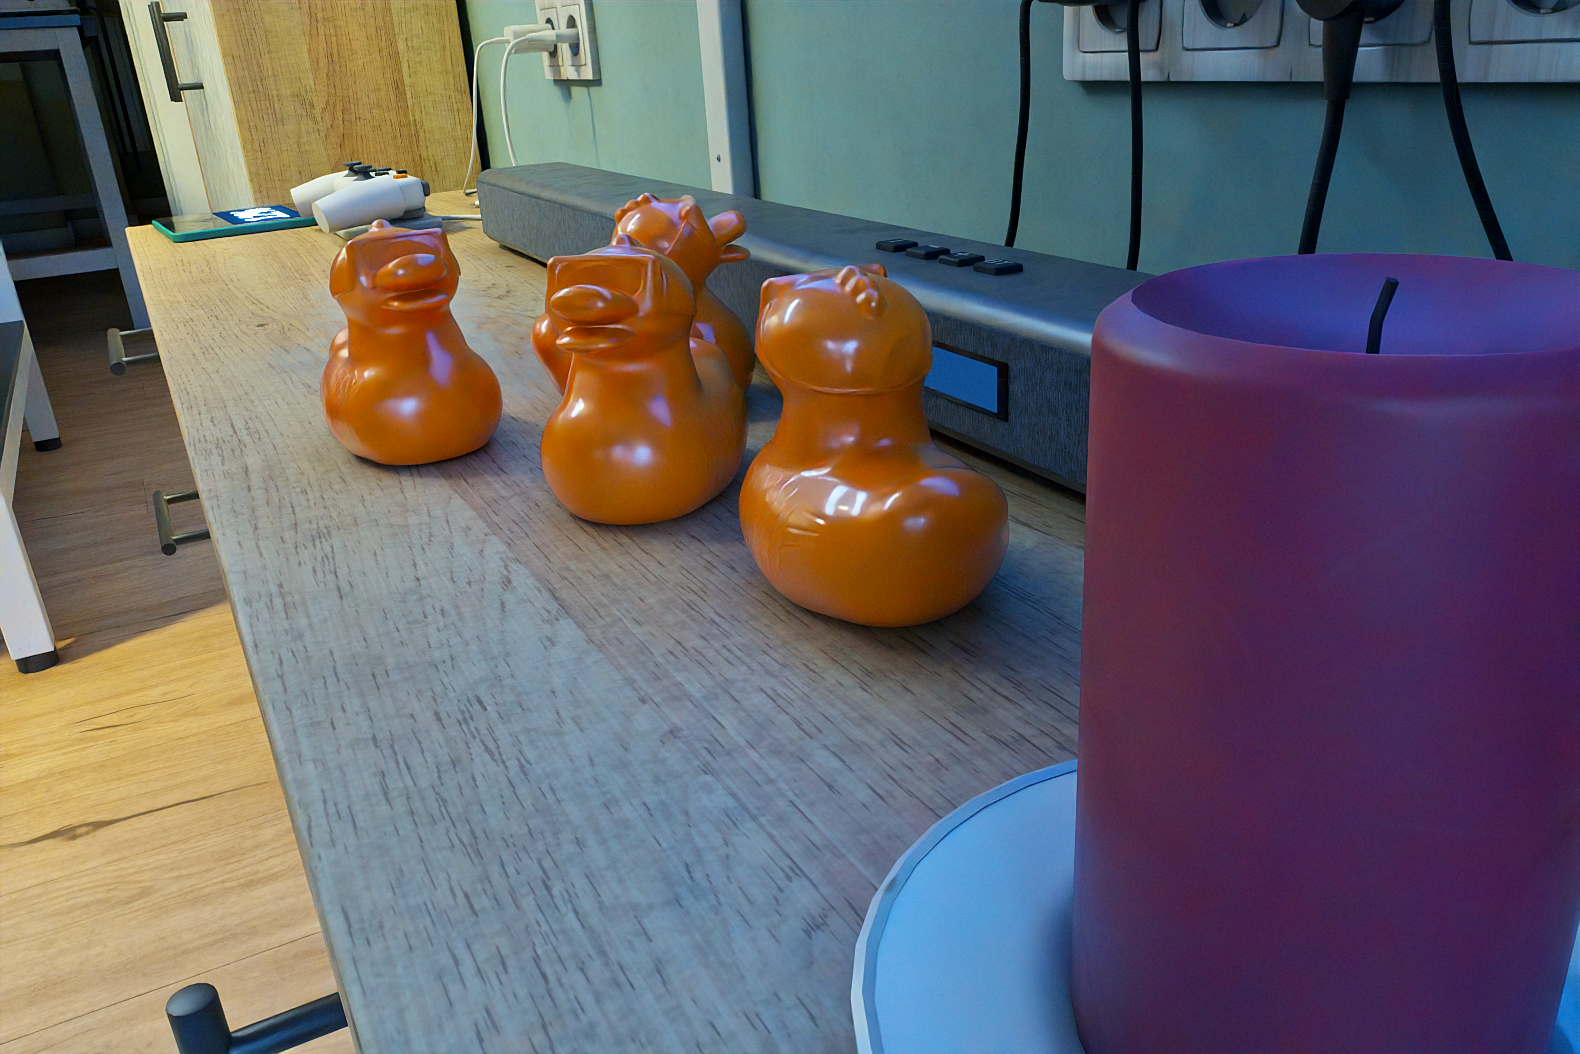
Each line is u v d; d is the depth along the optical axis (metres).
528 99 1.447
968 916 0.202
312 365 0.658
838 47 0.835
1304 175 0.533
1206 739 0.140
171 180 2.547
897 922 0.200
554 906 0.232
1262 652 0.131
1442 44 0.399
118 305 3.531
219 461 0.507
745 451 0.478
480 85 1.609
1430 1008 0.142
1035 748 0.272
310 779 0.278
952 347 0.433
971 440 0.443
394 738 0.292
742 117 0.965
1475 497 0.118
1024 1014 0.183
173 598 1.540
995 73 0.698
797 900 0.229
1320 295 0.164
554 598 0.361
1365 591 0.124
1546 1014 0.152
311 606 0.366
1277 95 0.536
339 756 0.286
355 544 0.411
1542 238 0.450
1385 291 0.141
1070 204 0.669
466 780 0.274
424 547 0.405
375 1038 0.203
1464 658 0.125
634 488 0.399
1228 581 0.131
